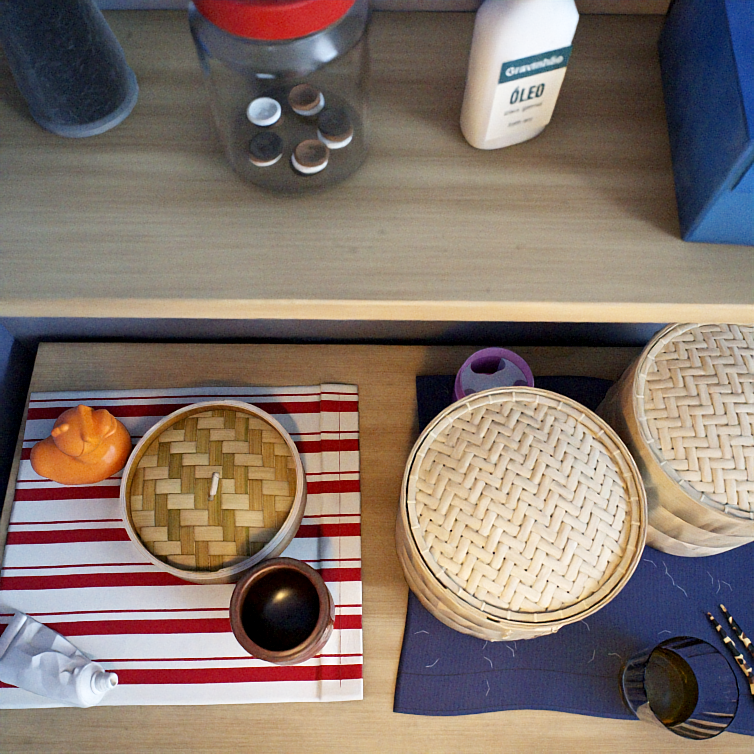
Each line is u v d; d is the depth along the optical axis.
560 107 0.385
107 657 0.659
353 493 0.722
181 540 0.673
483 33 0.311
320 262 0.344
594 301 0.336
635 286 0.340
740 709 0.644
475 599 0.541
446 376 0.777
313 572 0.606
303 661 0.627
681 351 0.627
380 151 0.372
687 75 0.355
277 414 0.758
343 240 0.349
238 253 0.345
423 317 0.348
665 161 0.371
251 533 0.676
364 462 0.738
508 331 0.796
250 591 0.642
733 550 0.703
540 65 0.324
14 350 0.817
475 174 0.366
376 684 0.653
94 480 0.706
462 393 0.699
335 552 0.698
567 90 0.390
